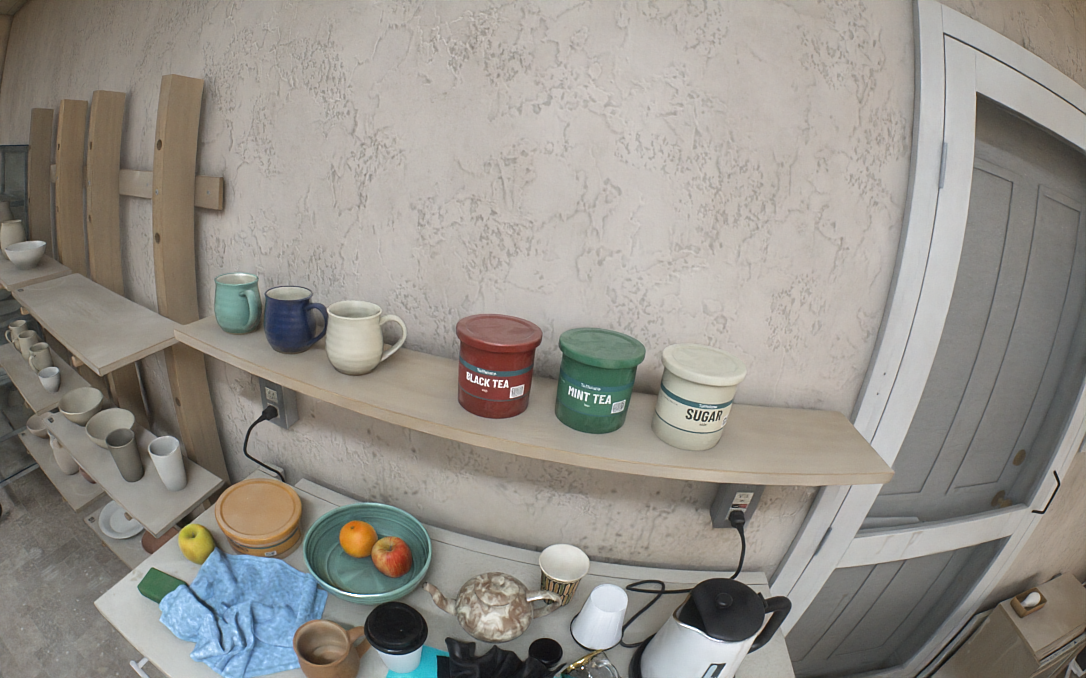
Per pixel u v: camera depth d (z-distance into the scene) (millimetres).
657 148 629
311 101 705
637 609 617
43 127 835
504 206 678
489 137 666
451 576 660
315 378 562
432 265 712
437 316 725
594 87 629
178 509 616
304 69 698
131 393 880
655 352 676
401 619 449
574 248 671
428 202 697
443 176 686
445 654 485
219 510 574
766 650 491
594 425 534
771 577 712
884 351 592
